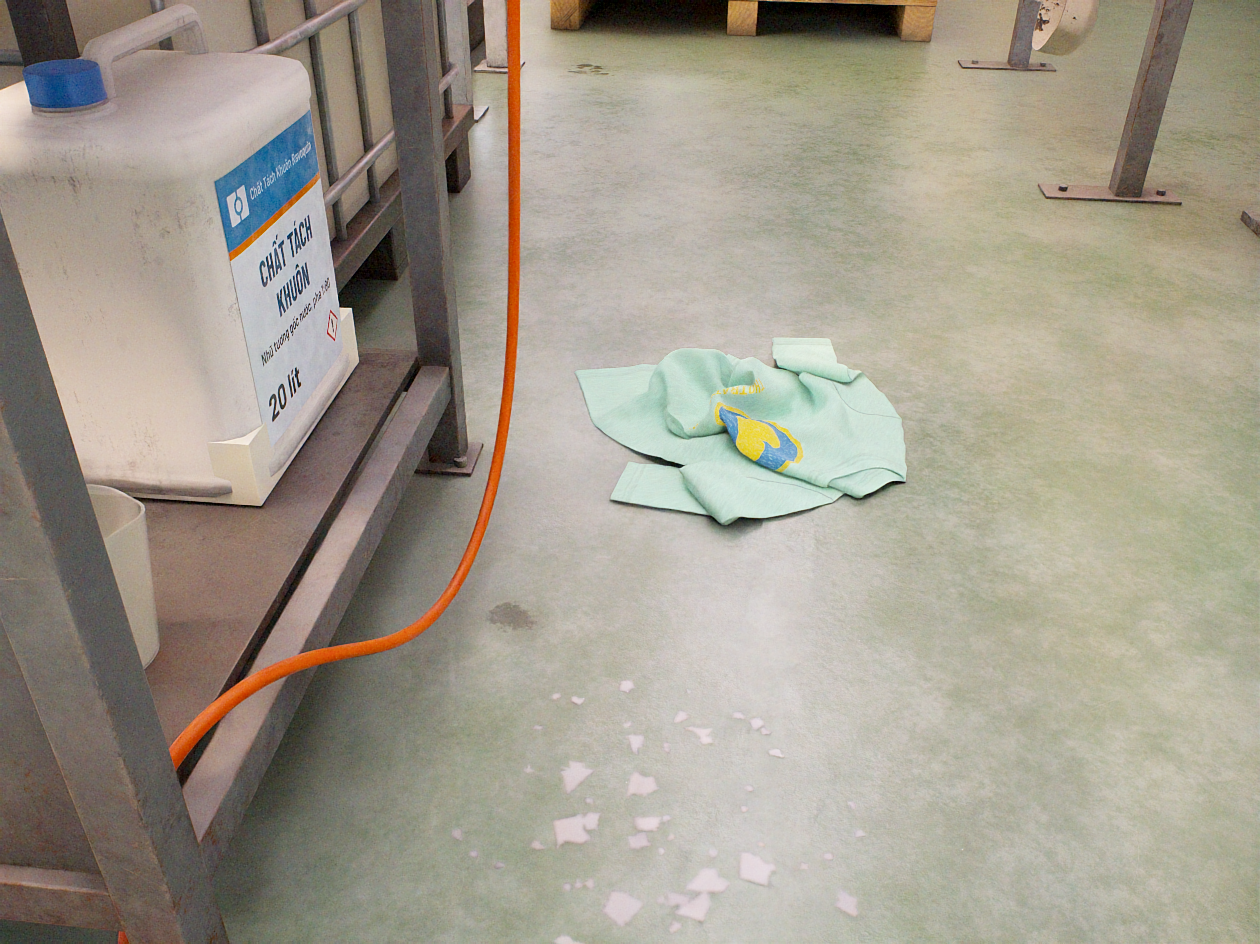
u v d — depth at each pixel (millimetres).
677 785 914
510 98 1034
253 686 759
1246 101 2809
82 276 872
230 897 820
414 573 1148
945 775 926
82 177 823
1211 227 2036
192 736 721
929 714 985
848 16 3700
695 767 931
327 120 1458
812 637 1070
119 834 623
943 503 1267
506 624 1082
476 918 807
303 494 1002
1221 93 2875
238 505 987
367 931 797
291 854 853
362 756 937
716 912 814
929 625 1087
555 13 3445
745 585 1137
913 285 1796
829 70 3047
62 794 635
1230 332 1658
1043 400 1475
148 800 618
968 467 1332
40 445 498
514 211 1085
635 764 933
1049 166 2337
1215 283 1815
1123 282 1815
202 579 898
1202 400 1479
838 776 924
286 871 840
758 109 2697
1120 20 3689
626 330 1643
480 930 799
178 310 881
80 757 590
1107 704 998
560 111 2664
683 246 1930
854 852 860
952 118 2646
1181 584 1146
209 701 782
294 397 1036
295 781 914
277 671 779
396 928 800
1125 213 2096
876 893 829
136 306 882
